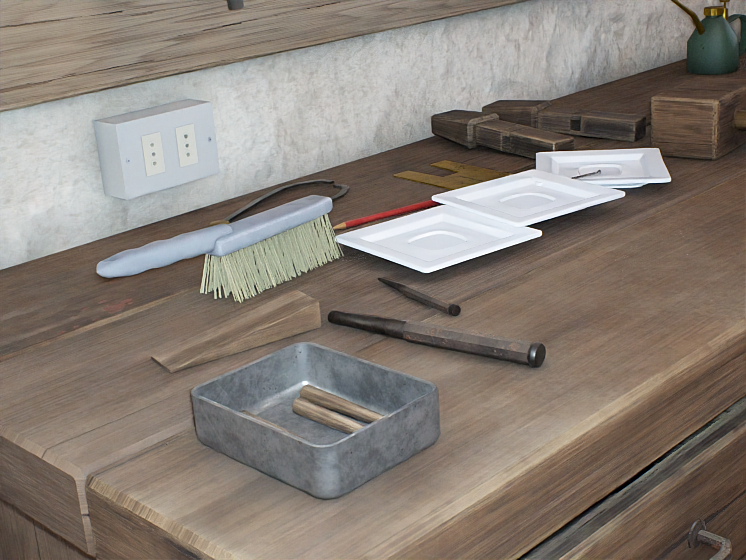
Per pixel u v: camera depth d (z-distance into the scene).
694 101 1.394
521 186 1.307
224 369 0.916
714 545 0.938
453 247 1.132
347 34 1.481
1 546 0.999
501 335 0.939
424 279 1.080
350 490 0.717
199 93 1.365
